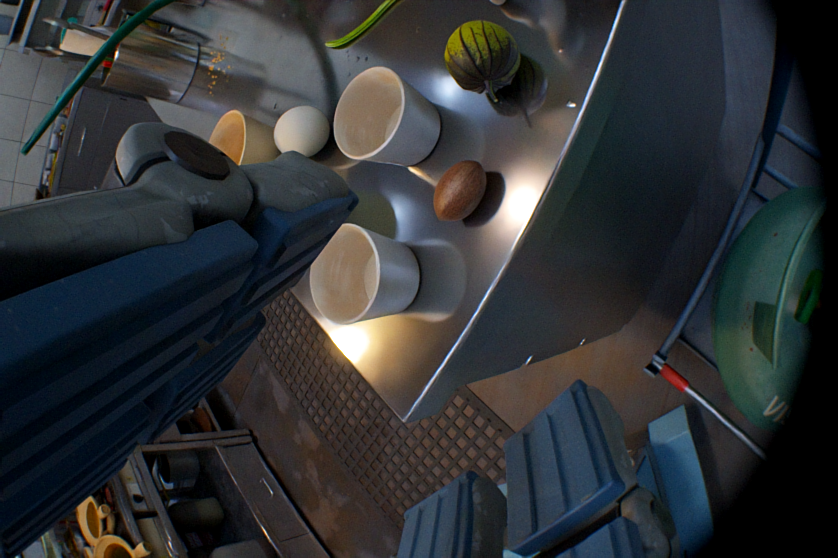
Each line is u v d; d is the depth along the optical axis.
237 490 1.538
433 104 0.297
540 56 0.237
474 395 1.125
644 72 0.267
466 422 1.125
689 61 0.335
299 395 1.677
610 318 0.583
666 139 0.372
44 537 1.360
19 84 2.259
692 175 0.566
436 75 0.298
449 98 0.287
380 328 0.306
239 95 0.518
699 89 0.402
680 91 0.346
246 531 1.464
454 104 0.284
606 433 0.051
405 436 1.269
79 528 1.559
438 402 0.288
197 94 0.627
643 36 0.242
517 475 0.059
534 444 0.063
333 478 1.471
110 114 2.334
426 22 0.310
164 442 1.585
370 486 1.337
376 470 1.326
